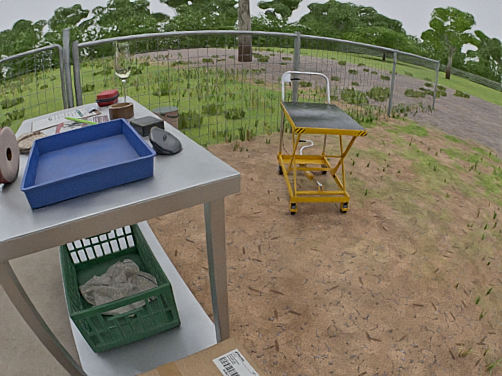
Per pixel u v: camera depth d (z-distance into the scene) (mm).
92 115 1081
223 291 765
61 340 997
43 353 899
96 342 844
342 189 2124
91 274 1158
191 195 574
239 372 598
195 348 898
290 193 2010
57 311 1145
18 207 466
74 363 582
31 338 949
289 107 2144
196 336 946
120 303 790
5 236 381
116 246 1369
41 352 900
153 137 728
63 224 440
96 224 479
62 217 451
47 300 1192
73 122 876
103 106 1237
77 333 871
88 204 495
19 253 399
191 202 581
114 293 1015
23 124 1066
